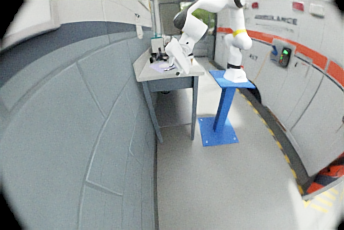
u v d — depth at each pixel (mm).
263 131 1322
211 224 640
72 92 184
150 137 988
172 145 1278
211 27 20134
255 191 789
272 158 1010
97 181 229
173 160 1138
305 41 556
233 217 653
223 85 784
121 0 340
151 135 1039
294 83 965
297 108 976
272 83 1415
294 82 961
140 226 371
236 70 786
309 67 643
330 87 400
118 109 441
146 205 544
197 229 619
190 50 504
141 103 809
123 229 242
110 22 308
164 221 685
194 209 761
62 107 153
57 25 79
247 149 1157
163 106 1306
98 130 288
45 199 57
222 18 2348
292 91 1029
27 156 52
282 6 586
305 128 845
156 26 2942
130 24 538
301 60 738
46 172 85
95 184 218
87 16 170
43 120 101
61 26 97
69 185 130
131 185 438
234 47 705
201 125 1466
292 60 890
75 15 123
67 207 97
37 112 87
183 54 496
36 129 82
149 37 1236
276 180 806
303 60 706
